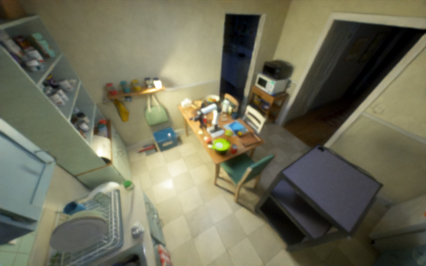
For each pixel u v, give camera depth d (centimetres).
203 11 183.2
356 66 345.3
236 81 450.7
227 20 497.0
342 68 316.0
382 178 202.2
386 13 156.0
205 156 262.6
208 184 222.6
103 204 112.0
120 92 189.3
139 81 198.9
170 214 189.3
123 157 212.4
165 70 206.4
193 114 220.7
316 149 146.1
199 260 156.9
